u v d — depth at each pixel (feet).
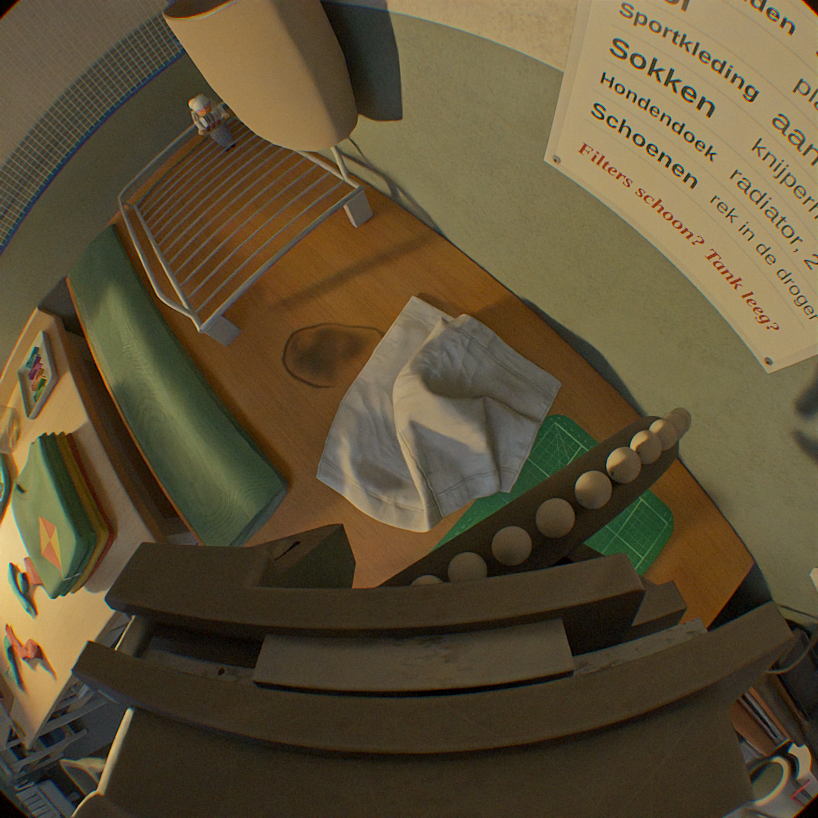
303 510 1.395
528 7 0.387
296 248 1.583
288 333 1.517
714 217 0.481
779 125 0.234
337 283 1.530
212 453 1.370
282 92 0.729
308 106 0.799
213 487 1.386
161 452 1.449
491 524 0.261
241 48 0.570
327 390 1.460
